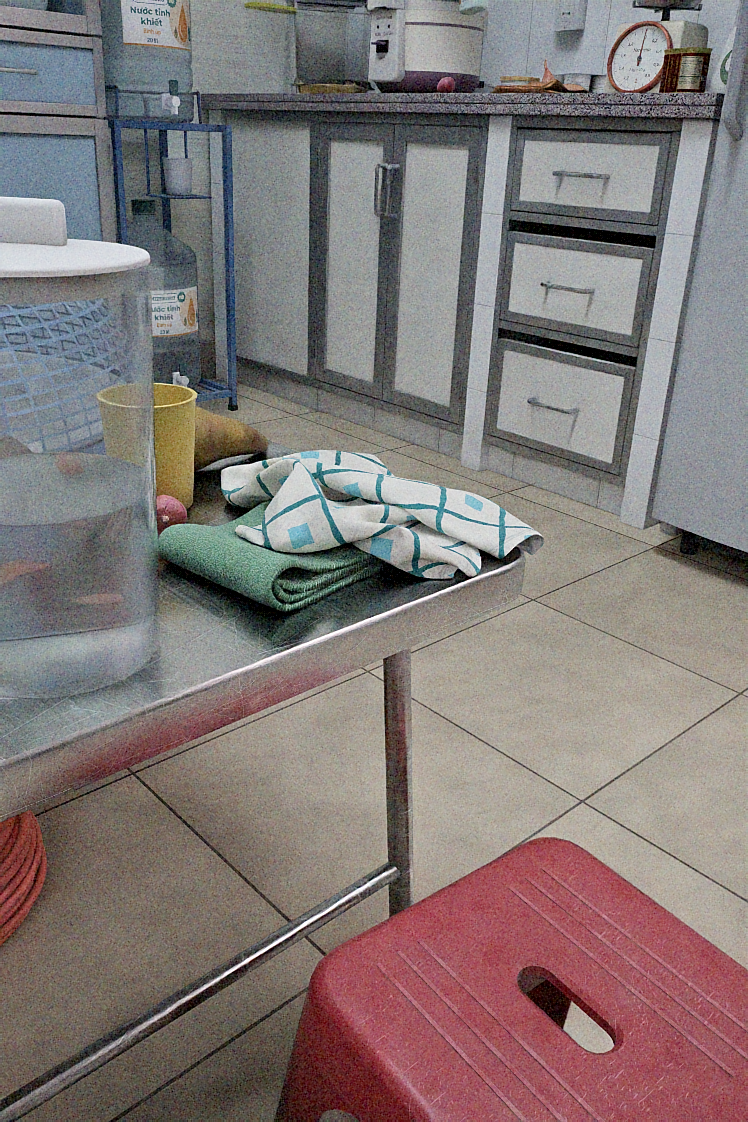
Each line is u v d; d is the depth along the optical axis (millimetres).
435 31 2265
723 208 1601
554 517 2073
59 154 2118
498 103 2003
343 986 595
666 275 1838
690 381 1725
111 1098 792
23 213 451
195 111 2772
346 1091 573
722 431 1696
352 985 596
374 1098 550
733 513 1719
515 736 1300
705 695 1419
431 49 2281
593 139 1882
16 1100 593
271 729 1292
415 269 2340
